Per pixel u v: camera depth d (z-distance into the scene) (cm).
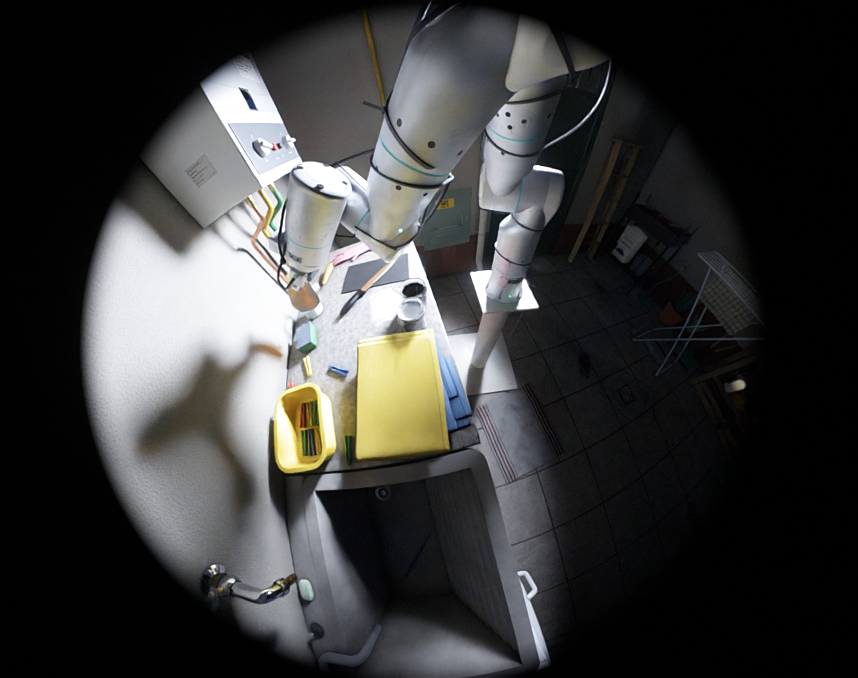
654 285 126.5
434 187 18.9
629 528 58.8
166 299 19.0
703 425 69.2
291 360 54.6
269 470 33.8
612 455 85.2
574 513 74.6
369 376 42.4
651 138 60.4
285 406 42.0
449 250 158.2
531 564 64.9
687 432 72.7
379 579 36.9
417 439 34.9
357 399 40.0
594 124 64.6
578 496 79.1
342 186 21.5
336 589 23.5
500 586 22.5
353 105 55.0
